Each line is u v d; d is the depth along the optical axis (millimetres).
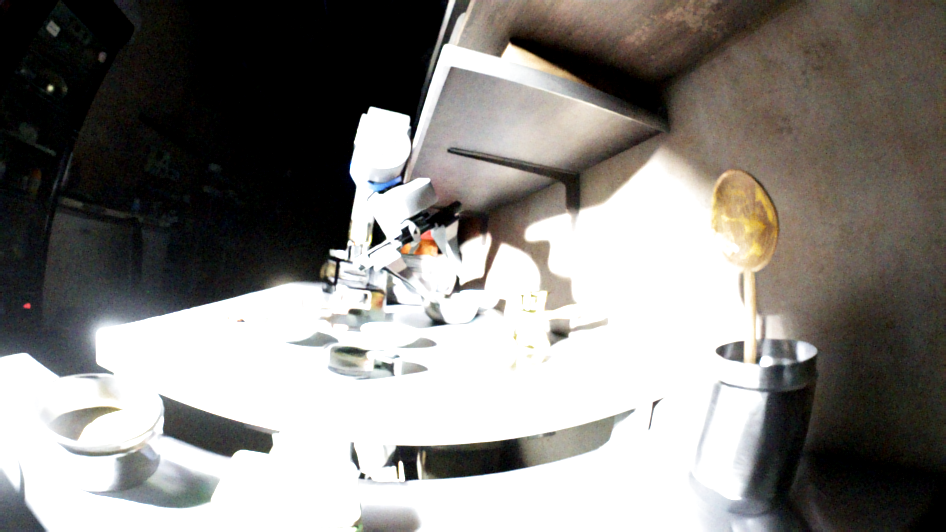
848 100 161
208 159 2909
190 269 2150
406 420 209
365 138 320
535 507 139
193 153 2554
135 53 1353
